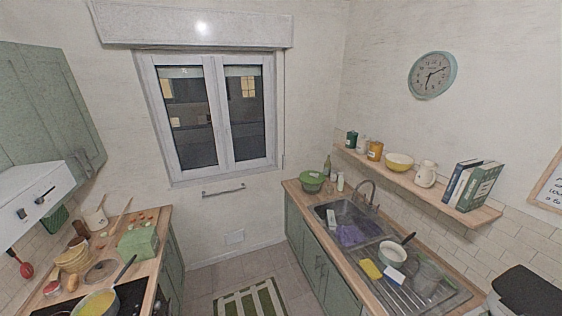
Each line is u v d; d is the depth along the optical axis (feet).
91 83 4.044
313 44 5.336
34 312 3.189
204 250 6.834
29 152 2.670
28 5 3.357
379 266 3.900
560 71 2.323
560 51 2.301
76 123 3.702
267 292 6.237
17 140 2.506
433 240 4.064
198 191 5.862
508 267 3.016
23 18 3.394
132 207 5.355
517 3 2.548
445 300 3.317
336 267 4.374
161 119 4.910
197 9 3.846
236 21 4.144
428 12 3.523
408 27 3.894
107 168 4.765
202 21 3.942
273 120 6.071
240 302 5.981
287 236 7.574
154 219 5.050
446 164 3.634
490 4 2.779
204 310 5.807
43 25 3.505
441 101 3.549
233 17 4.098
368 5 4.691
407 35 3.936
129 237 3.993
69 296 3.427
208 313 5.735
